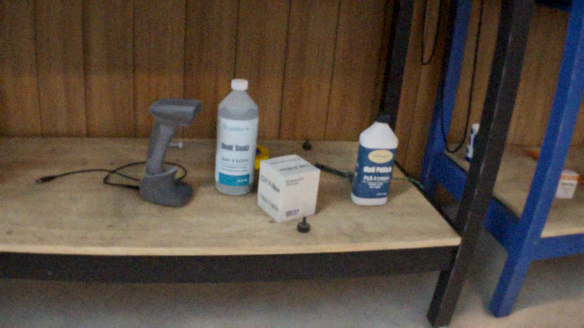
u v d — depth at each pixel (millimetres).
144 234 835
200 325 969
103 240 801
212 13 1220
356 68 1351
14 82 1189
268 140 1331
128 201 940
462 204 915
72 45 1183
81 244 781
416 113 1443
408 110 1434
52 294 991
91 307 974
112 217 876
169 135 907
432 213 1003
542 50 1430
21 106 1220
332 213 971
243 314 1016
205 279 853
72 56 1195
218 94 1314
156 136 907
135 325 943
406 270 930
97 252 784
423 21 1301
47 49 1173
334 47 1315
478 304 1092
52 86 1217
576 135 1601
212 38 1247
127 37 1204
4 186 938
